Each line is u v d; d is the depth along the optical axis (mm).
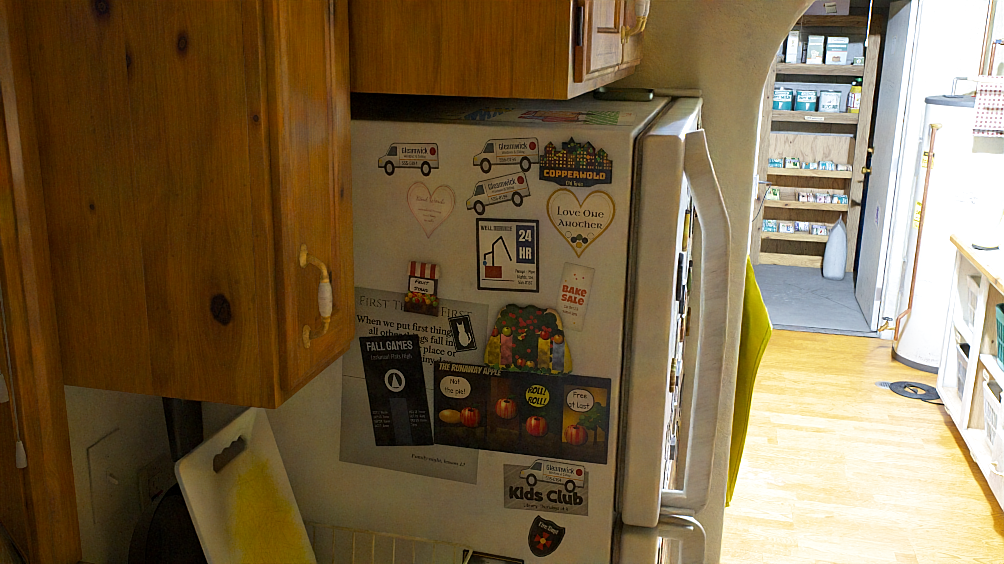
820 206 7466
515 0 1174
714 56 1926
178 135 1068
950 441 4396
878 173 6183
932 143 5034
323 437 1439
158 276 1120
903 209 5639
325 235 1202
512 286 1306
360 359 1391
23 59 1080
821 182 7799
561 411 1336
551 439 1350
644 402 1306
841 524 3631
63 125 1099
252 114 1041
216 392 1142
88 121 1090
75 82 1082
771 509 3734
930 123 5009
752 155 1961
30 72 1092
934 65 5421
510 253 1294
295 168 1083
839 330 6001
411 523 1441
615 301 1280
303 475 1464
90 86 1079
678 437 1985
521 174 1264
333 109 1181
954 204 5043
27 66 1086
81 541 1281
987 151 4920
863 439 4399
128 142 1085
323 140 1173
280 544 1364
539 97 1197
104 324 1155
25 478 1162
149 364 1154
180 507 1388
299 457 1458
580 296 1288
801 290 6935
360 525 1463
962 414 4235
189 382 1147
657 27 1938
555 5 1165
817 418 4629
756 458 4179
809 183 7823
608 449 1336
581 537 1380
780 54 7593
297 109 1077
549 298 1300
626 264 1275
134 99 1070
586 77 1233
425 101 1645
